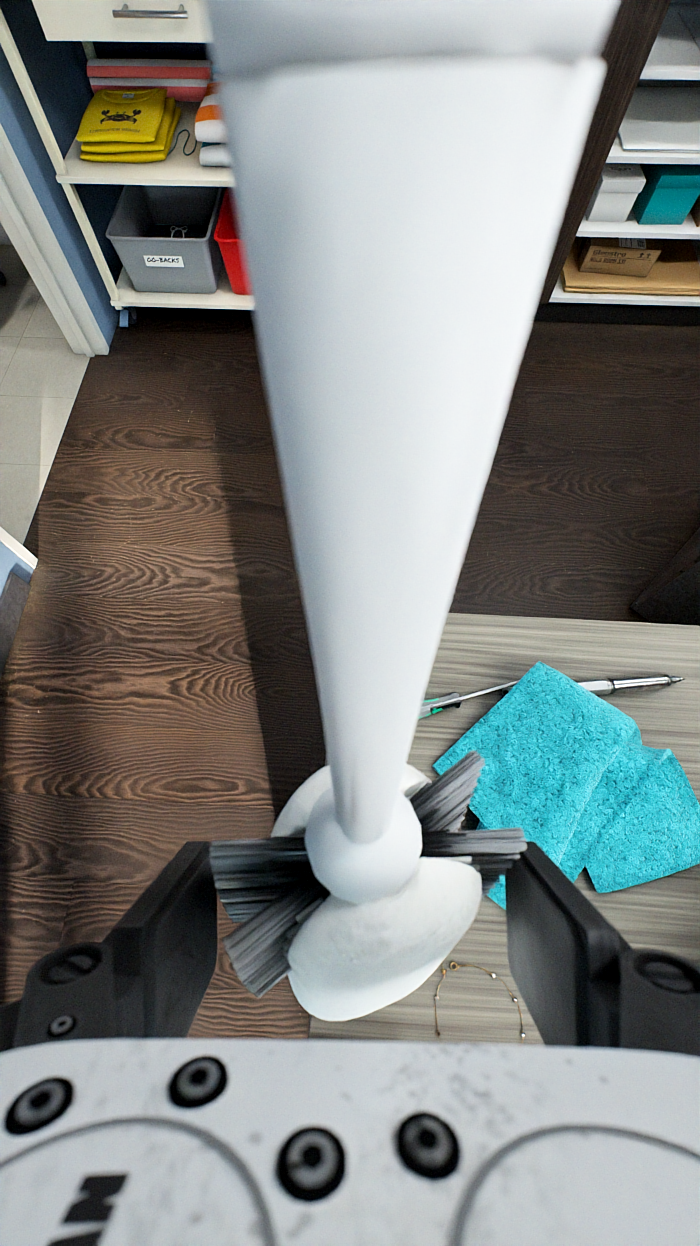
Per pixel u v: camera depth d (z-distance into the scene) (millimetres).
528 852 110
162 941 87
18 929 1098
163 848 1160
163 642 1366
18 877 1139
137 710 1291
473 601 1406
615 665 374
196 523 1521
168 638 1370
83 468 1611
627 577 1432
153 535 1505
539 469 1590
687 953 301
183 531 1510
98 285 1739
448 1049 52
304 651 1351
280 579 1441
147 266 1658
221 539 1497
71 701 1302
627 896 313
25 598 1414
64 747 1255
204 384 1755
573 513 1522
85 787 1216
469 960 300
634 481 1568
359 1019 289
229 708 1291
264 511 1536
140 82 1488
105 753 1248
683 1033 62
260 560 1467
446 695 366
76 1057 52
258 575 1447
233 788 1211
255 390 1741
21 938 1091
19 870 1144
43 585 1441
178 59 1474
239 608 1405
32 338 1859
